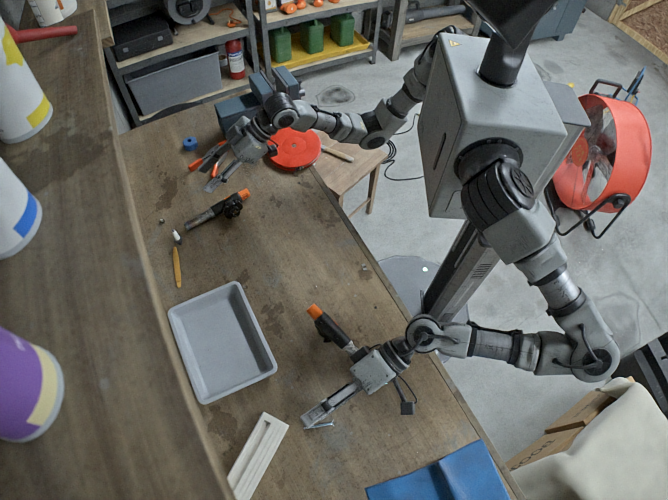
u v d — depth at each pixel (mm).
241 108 1163
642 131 1622
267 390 850
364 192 2268
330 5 2412
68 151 323
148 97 2304
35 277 256
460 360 1773
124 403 216
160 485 193
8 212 245
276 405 833
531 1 441
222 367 869
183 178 1158
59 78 386
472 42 723
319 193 1139
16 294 248
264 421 801
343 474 761
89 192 298
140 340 237
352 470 766
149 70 2514
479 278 1195
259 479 742
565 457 1055
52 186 301
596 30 3663
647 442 1045
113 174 308
